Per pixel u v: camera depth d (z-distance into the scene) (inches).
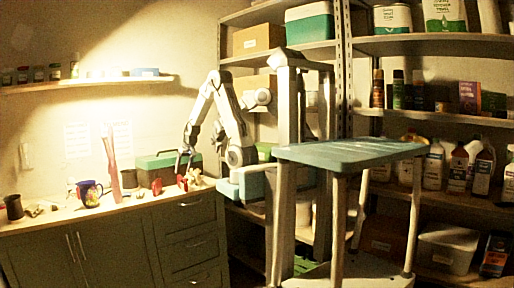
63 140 49.86
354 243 46.07
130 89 60.65
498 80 40.15
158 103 66.65
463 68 45.63
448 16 37.16
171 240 54.09
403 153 29.18
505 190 34.06
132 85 60.87
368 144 35.47
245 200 39.50
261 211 75.96
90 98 53.58
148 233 50.16
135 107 62.28
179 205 54.67
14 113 39.98
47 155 47.18
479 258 42.66
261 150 73.65
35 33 40.31
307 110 57.59
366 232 53.53
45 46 42.99
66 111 49.64
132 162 63.29
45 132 46.35
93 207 43.38
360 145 33.86
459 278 38.25
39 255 33.76
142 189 56.21
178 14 66.37
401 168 48.45
